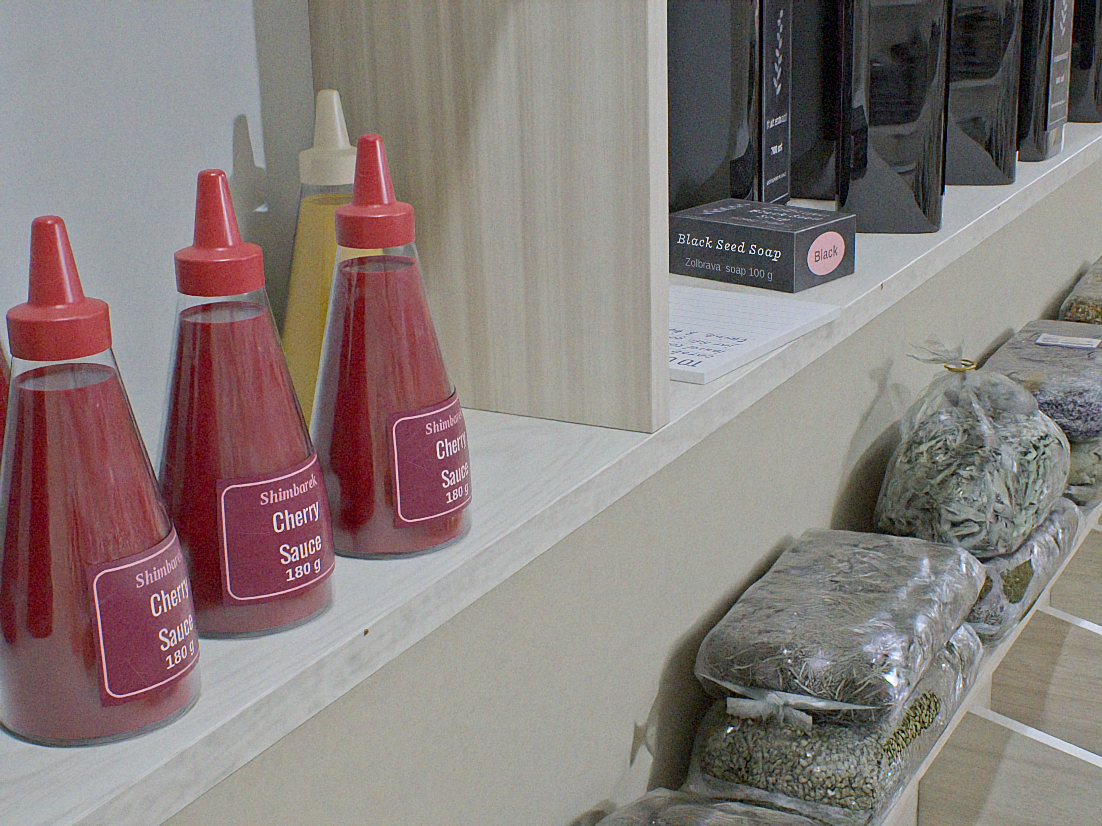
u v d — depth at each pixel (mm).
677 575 1215
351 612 576
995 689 1975
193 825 776
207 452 547
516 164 738
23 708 495
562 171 729
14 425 484
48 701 490
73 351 476
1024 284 1981
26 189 634
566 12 708
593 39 706
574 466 707
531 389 765
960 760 1724
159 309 704
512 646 1016
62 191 649
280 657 545
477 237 757
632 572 1149
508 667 1015
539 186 736
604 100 711
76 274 482
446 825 973
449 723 963
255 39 736
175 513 554
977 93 1235
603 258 731
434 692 945
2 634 493
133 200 683
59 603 483
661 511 1178
